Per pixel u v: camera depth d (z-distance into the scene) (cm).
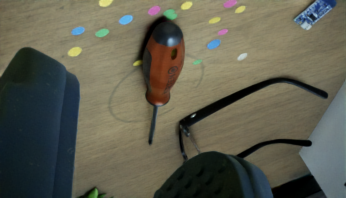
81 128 40.1
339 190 61.9
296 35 43.4
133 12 32.2
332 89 56.2
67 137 7.8
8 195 6.2
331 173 62.6
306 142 56.8
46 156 7.0
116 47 34.2
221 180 10.6
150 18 33.4
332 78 53.8
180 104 43.9
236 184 10.2
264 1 37.4
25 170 6.6
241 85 46.1
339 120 58.5
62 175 7.1
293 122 58.6
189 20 35.4
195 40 37.5
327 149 62.0
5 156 6.6
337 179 61.7
